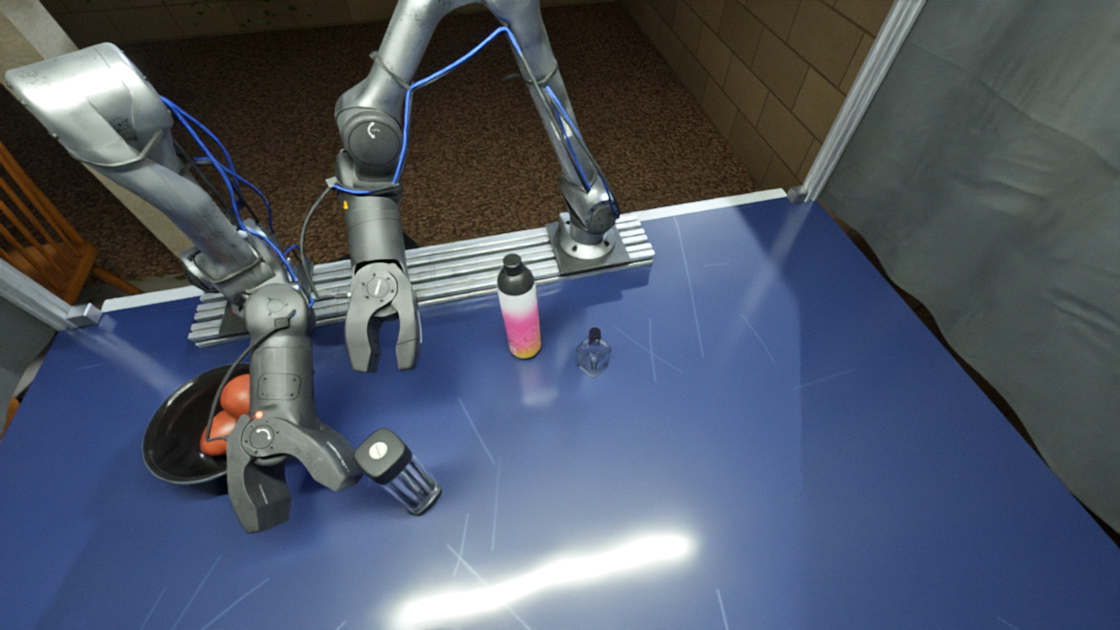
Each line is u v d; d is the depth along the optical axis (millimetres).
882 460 639
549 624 524
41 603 535
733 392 702
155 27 3314
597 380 714
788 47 1966
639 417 677
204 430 607
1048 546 574
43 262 1406
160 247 2091
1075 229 564
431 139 2618
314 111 2795
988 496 611
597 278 841
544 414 679
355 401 691
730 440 656
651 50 3305
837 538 579
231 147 2565
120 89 355
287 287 541
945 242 734
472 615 529
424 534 581
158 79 3028
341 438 561
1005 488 617
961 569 559
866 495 611
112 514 594
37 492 610
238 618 527
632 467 633
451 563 561
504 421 673
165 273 1996
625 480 622
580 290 824
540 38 512
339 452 524
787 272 852
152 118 377
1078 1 523
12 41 1117
